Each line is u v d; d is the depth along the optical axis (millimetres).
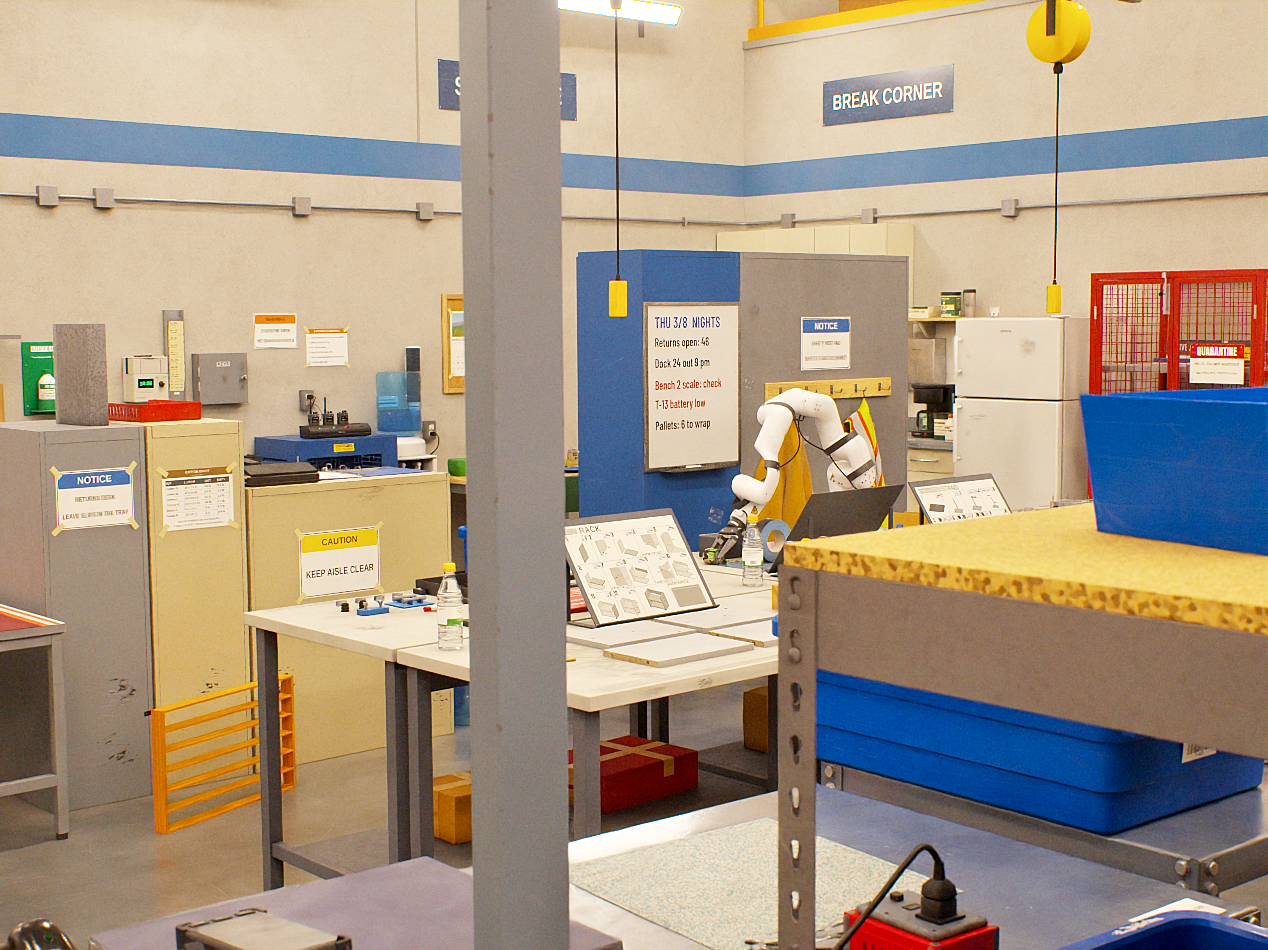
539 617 1300
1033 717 2152
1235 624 975
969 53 10851
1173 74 9820
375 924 1573
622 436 7795
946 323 11126
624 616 4688
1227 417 1158
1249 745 972
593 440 7946
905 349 8857
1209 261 9733
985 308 10892
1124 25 10030
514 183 1259
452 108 10659
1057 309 6862
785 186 12080
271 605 6498
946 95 11000
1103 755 2086
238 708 6048
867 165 11521
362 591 6763
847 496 5513
